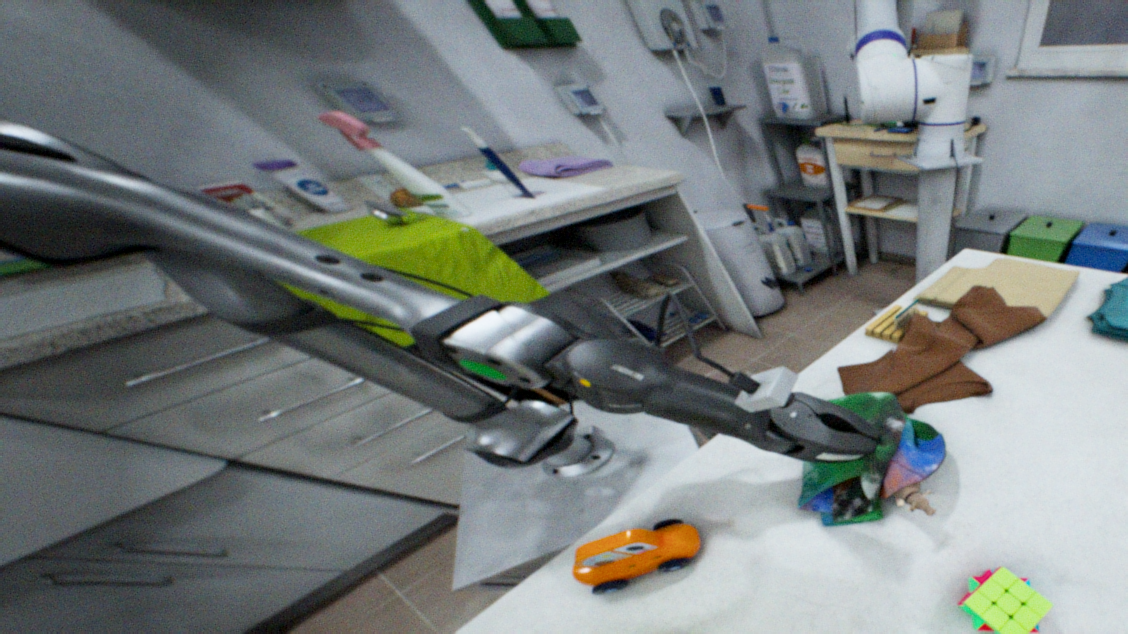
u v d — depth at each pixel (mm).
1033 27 1330
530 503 521
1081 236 1634
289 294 271
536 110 1215
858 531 401
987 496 427
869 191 2078
